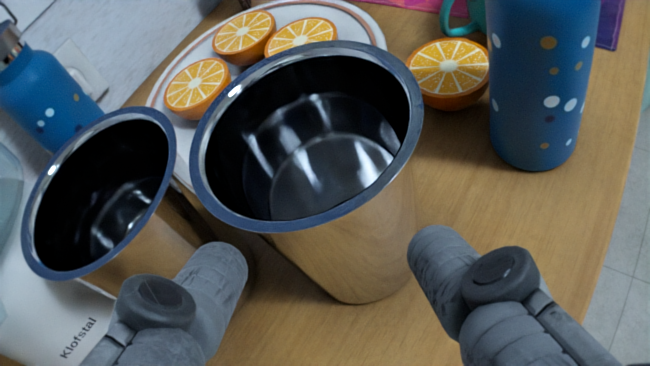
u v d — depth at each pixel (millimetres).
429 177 342
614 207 278
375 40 413
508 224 300
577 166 306
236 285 103
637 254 1062
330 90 265
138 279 79
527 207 302
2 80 321
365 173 324
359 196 180
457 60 353
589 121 323
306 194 324
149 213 211
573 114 264
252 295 330
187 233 247
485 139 345
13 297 258
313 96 269
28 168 459
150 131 271
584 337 54
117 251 203
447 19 364
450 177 336
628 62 341
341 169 322
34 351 287
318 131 292
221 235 285
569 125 271
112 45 502
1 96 330
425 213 325
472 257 91
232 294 98
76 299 302
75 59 459
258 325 315
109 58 505
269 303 322
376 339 284
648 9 368
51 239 254
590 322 1016
